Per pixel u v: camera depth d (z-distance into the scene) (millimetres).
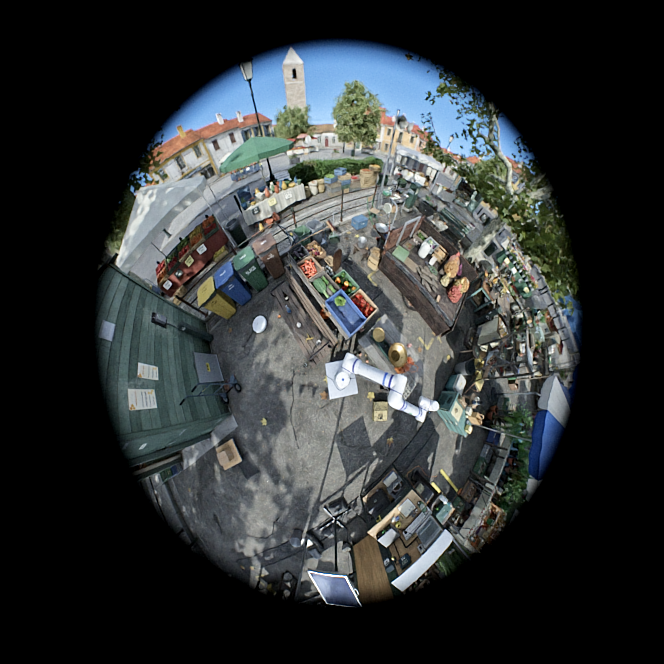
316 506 1403
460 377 1968
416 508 912
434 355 2467
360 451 1835
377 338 1551
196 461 1350
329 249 3387
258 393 2103
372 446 1867
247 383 2146
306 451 1805
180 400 1020
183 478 1073
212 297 1881
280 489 1481
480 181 1445
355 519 1305
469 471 1446
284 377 2246
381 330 1588
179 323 1521
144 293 883
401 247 2368
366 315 1813
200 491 1086
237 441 1720
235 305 2721
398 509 937
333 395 1483
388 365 1572
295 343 2478
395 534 733
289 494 1460
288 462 1702
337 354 2439
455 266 1894
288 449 1792
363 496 1502
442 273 2167
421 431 1928
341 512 1321
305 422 1992
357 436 1935
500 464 1116
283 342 2473
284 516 1256
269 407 2033
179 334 1506
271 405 2050
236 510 1128
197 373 1574
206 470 1335
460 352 2464
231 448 1543
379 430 1971
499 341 1877
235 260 2047
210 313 2504
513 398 1930
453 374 2311
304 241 2789
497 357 1779
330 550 985
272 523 1152
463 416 1564
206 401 1494
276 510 1289
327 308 1747
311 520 1272
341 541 1088
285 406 2066
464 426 1496
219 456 1340
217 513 977
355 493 1528
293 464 1696
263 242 2201
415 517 853
